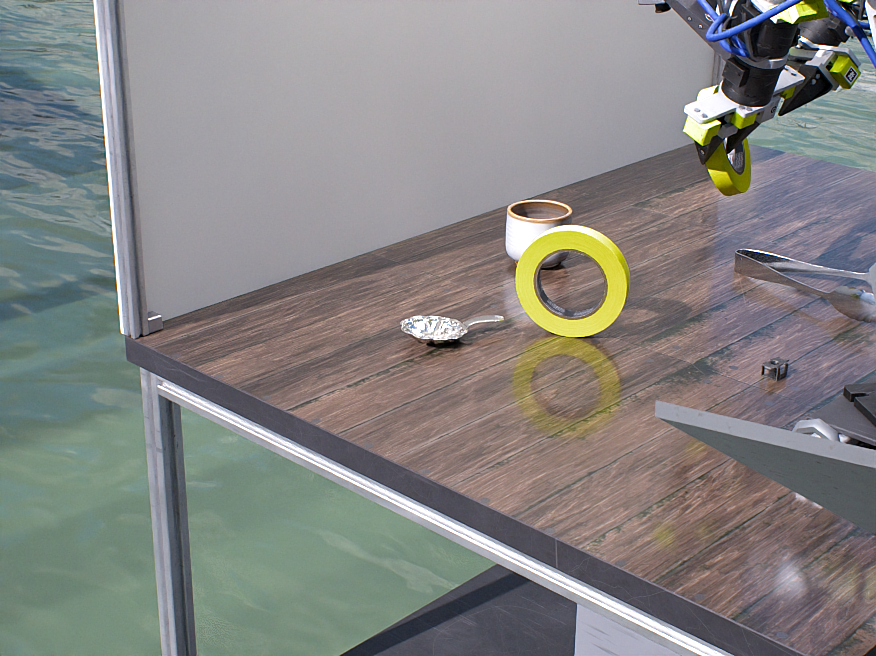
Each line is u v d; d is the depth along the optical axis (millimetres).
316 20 1703
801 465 647
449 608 2092
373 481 1400
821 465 631
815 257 1870
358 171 1821
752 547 1220
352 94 1777
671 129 2305
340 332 1633
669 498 1295
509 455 1367
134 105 1549
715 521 1259
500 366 1552
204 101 1615
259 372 1533
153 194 1599
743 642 1121
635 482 1321
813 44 1652
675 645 1185
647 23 2181
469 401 1473
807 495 714
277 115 1699
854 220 2008
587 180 2169
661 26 2209
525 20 1975
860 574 1183
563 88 2076
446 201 1958
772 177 2191
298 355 1574
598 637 1813
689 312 1696
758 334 1637
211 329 1638
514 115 2013
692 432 662
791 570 1188
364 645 2008
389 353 1581
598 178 2179
